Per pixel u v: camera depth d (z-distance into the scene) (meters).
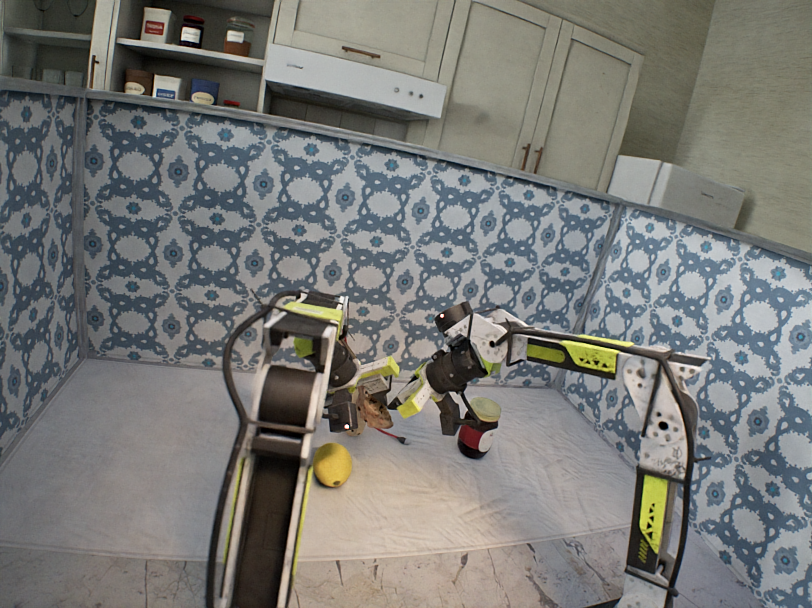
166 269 0.955
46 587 0.458
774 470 0.693
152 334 1.001
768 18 1.660
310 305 0.538
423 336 1.193
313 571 0.609
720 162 1.954
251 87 1.631
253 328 1.062
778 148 1.648
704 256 0.915
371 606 0.574
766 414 0.730
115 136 0.823
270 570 0.383
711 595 0.667
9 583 0.444
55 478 0.623
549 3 1.784
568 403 1.299
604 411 1.171
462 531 0.747
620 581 0.685
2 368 0.626
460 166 1.040
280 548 0.391
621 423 1.103
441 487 0.847
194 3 1.444
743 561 0.709
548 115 1.657
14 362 0.664
